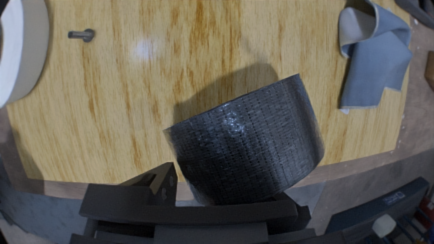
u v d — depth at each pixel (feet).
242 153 0.310
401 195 5.090
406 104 0.956
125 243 0.222
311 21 0.717
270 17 0.695
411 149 1.113
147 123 0.763
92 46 0.634
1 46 0.516
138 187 0.263
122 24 0.629
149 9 0.628
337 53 0.775
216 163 0.324
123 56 0.668
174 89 0.737
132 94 0.719
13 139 0.682
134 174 0.826
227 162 0.317
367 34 0.602
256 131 0.306
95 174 0.800
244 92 0.778
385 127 0.962
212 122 0.311
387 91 0.883
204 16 0.666
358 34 0.624
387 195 5.296
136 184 0.321
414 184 5.422
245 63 0.742
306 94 0.368
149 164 0.820
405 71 0.835
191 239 0.216
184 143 0.345
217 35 0.695
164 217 0.230
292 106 0.324
